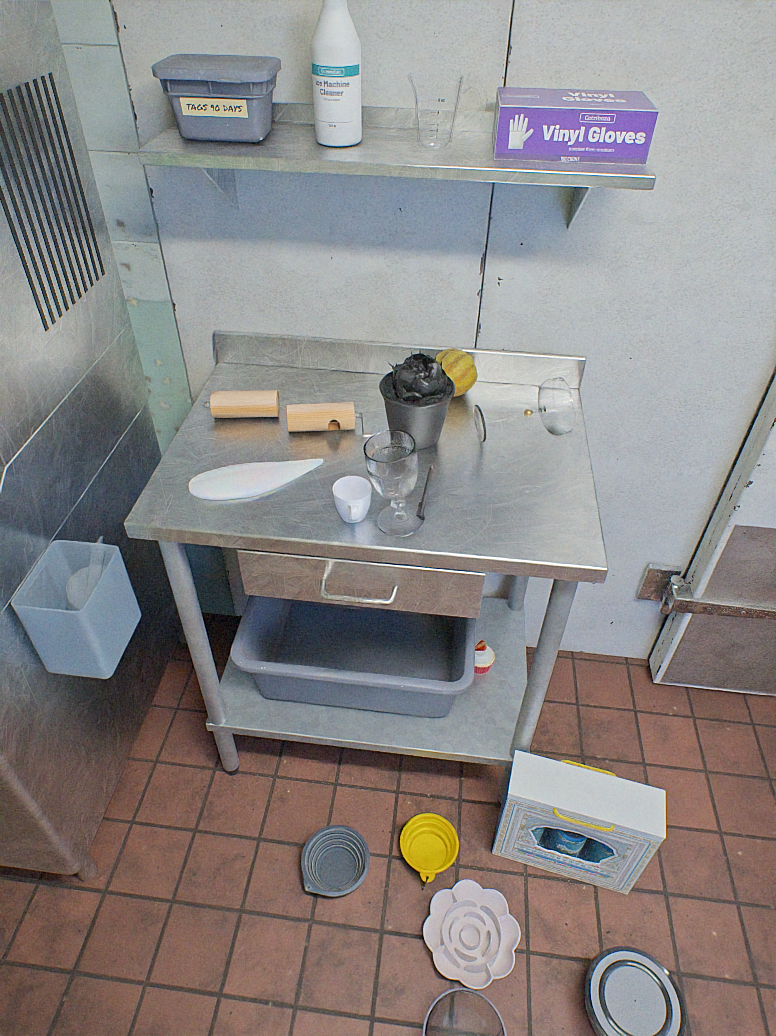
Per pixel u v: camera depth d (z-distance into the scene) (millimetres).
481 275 1302
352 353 1422
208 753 1753
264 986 1383
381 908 1491
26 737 1163
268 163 1025
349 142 1059
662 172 1149
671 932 1463
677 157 1131
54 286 1126
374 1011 1355
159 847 1581
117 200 1292
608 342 1359
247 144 1069
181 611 1288
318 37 977
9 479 1055
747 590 1622
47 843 1290
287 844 1589
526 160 1019
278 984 1386
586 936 1456
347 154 1035
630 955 1344
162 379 1547
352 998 1370
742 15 1001
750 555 1550
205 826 1617
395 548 1067
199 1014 1348
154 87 1158
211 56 1068
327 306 1382
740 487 1454
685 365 1371
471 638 1510
